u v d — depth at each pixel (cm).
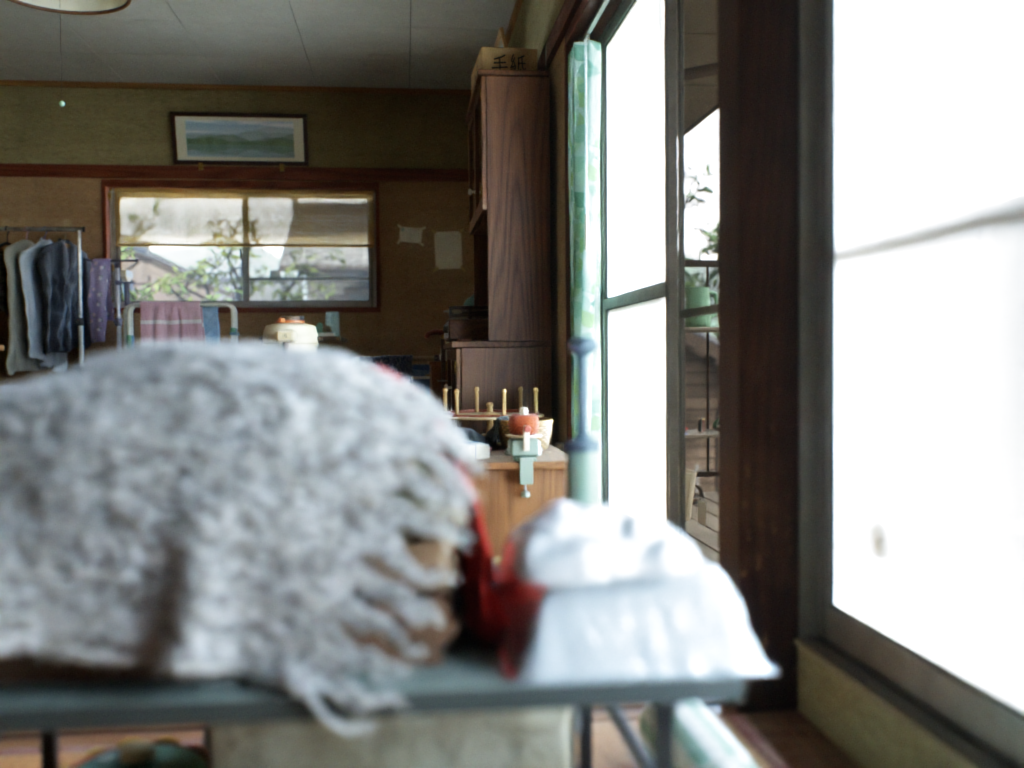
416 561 98.0
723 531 183.7
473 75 427.9
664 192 264.3
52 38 547.7
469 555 106.6
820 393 173.6
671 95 260.0
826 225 170.4
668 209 260.8
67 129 633.7
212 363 97.7
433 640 100.0
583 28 338.3
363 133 653.8
